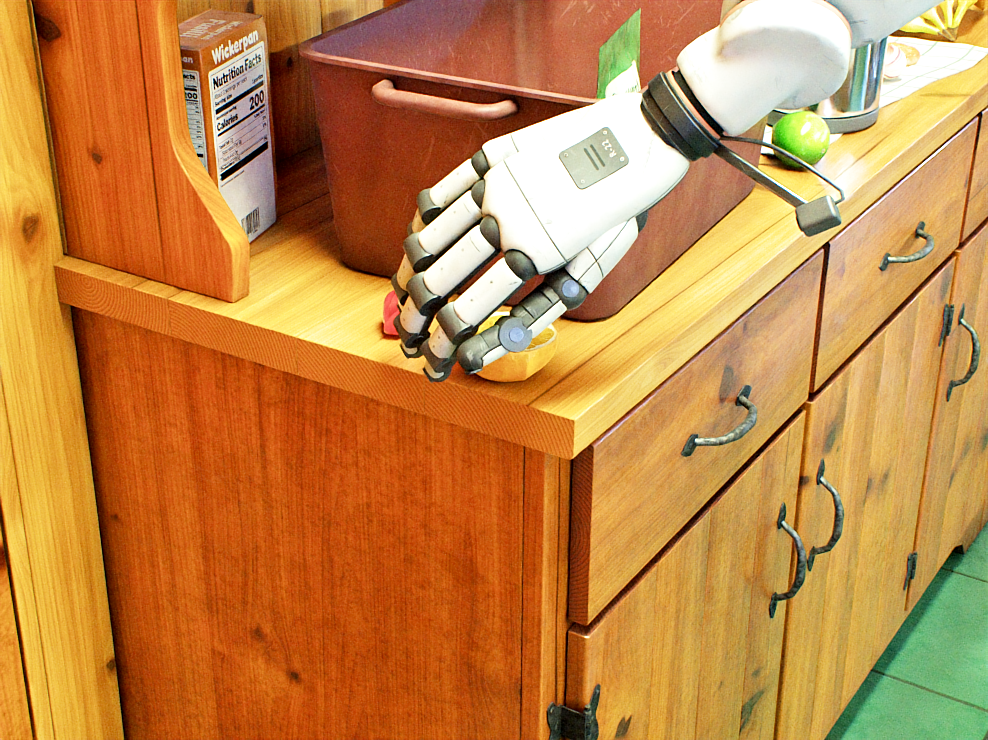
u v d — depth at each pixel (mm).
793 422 1630
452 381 1197
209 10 1398
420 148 1280
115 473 1486
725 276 1375
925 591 2535
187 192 1292
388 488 1303
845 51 1043
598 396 1177
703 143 1080
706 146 1083
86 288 1373
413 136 1278
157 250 1338
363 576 1361
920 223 1833
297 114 1625
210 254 1306
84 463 1479
